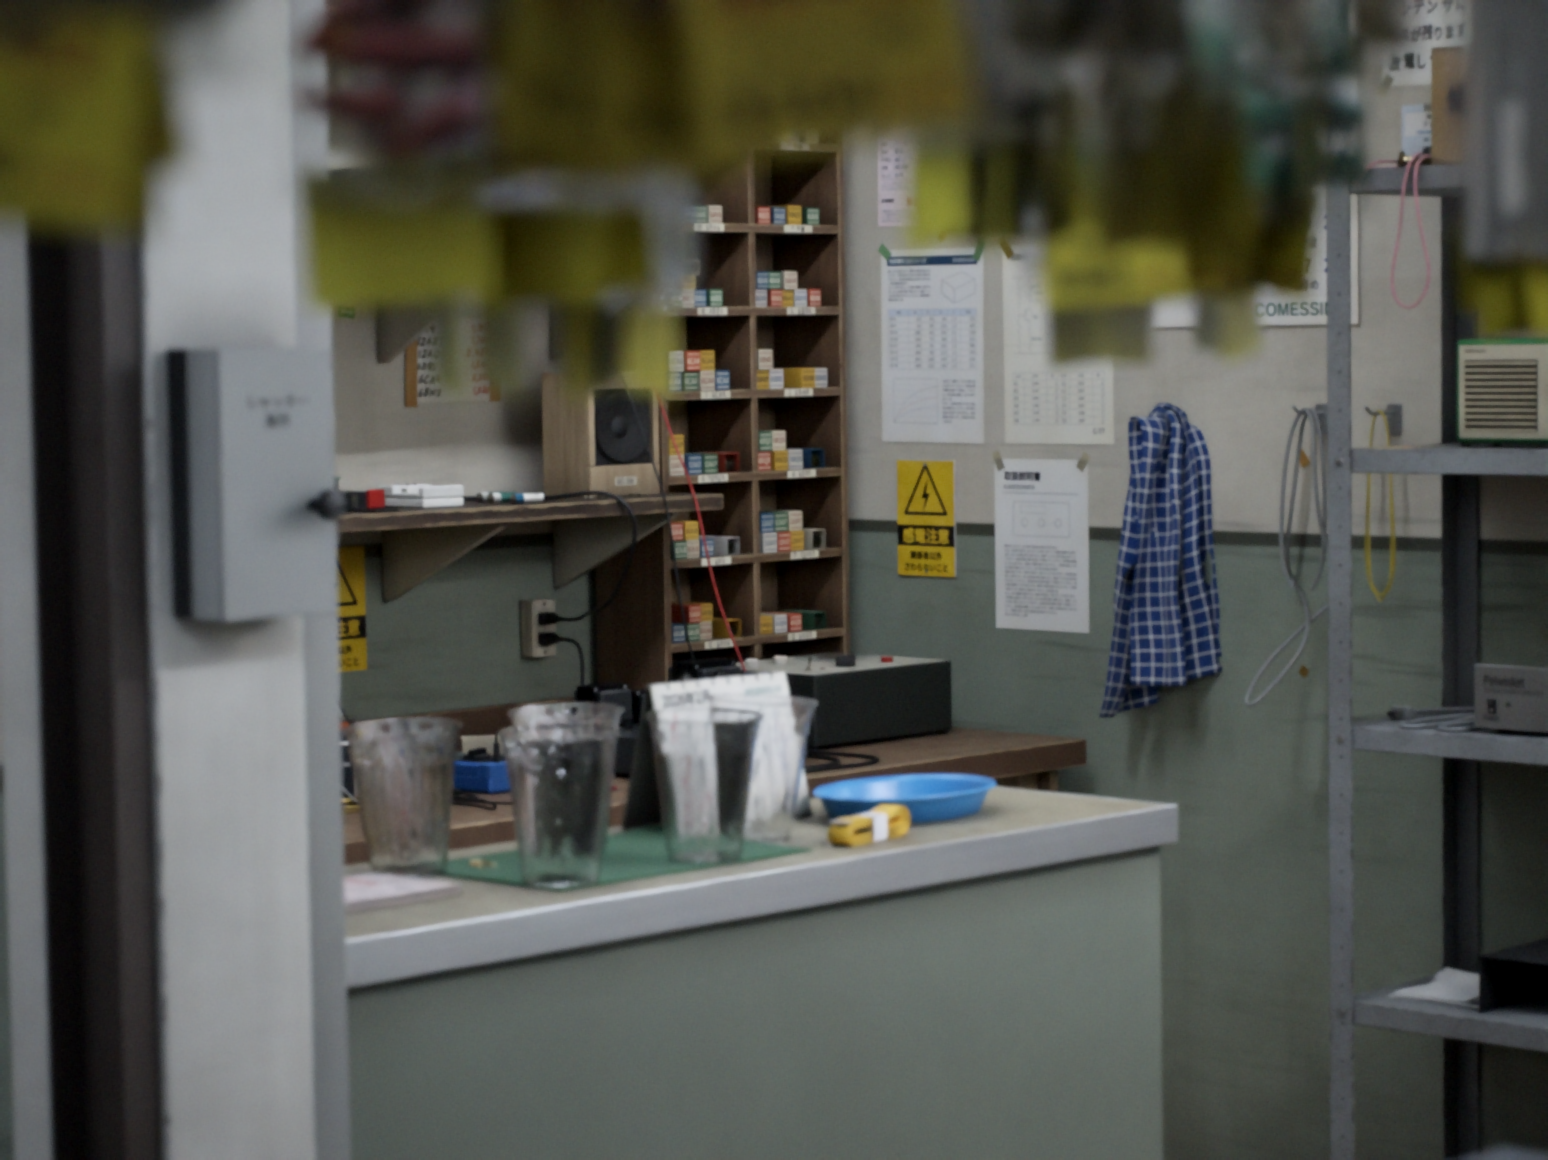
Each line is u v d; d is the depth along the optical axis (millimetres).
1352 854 4706
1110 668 5208
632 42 582
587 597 5486
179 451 2277
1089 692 5385
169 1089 2303
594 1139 2828
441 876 2939
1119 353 1236
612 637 5452
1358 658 5044
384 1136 2675
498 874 2932
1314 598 5090
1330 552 4701
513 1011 2762
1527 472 4491
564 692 5459
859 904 3038
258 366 2266
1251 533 5160
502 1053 2756
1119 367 5310
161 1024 2301
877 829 3104
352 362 5144
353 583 5152
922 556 5597
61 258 2321
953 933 3125
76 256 2310
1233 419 5170
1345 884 4715
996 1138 3176
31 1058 2405
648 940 2863
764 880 2933
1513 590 4861
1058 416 5394
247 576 2266
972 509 5525
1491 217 1193
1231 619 5194
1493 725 4583
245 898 2341
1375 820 5039
